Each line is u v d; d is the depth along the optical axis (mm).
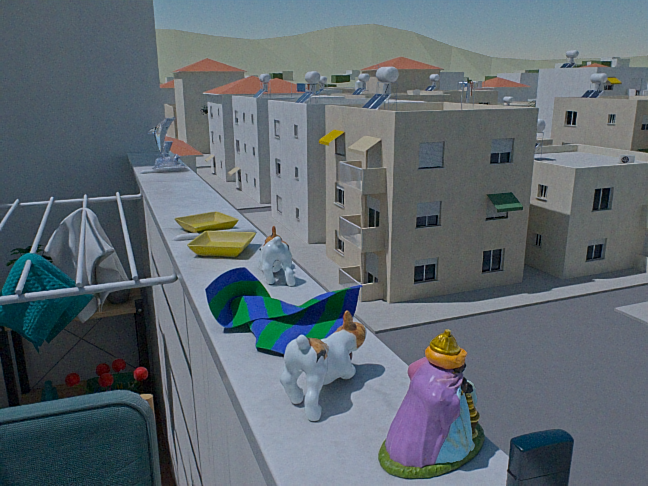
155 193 1326
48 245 1375
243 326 605
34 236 2052
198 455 1012
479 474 376
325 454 397
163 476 1898
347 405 457
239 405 467
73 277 1420
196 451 1038
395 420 392
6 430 761
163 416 1993
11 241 2028
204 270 785
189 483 1257
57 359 2193
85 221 1289
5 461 761
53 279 1008
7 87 1904
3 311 1017
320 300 608
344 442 410
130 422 810
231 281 637
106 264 1410
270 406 456
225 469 718
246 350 551
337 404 458
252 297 633
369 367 517
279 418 440
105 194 2104
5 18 1852
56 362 2195
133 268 954
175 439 1535
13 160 1965
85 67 1974
